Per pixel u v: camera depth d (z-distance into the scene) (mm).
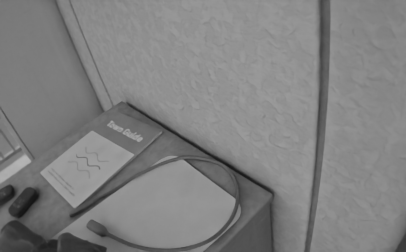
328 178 314
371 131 238
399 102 203
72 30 723
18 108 733
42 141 814
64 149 586
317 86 261
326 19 222
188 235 377
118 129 590
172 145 528
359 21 194
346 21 202
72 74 812
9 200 496
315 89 264
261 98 329
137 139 552
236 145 427
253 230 418
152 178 470
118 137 569
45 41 724
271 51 278
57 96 803
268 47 278
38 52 721
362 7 186
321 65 251
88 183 486
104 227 396
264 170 407
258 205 396
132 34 477
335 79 240
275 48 272
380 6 176
